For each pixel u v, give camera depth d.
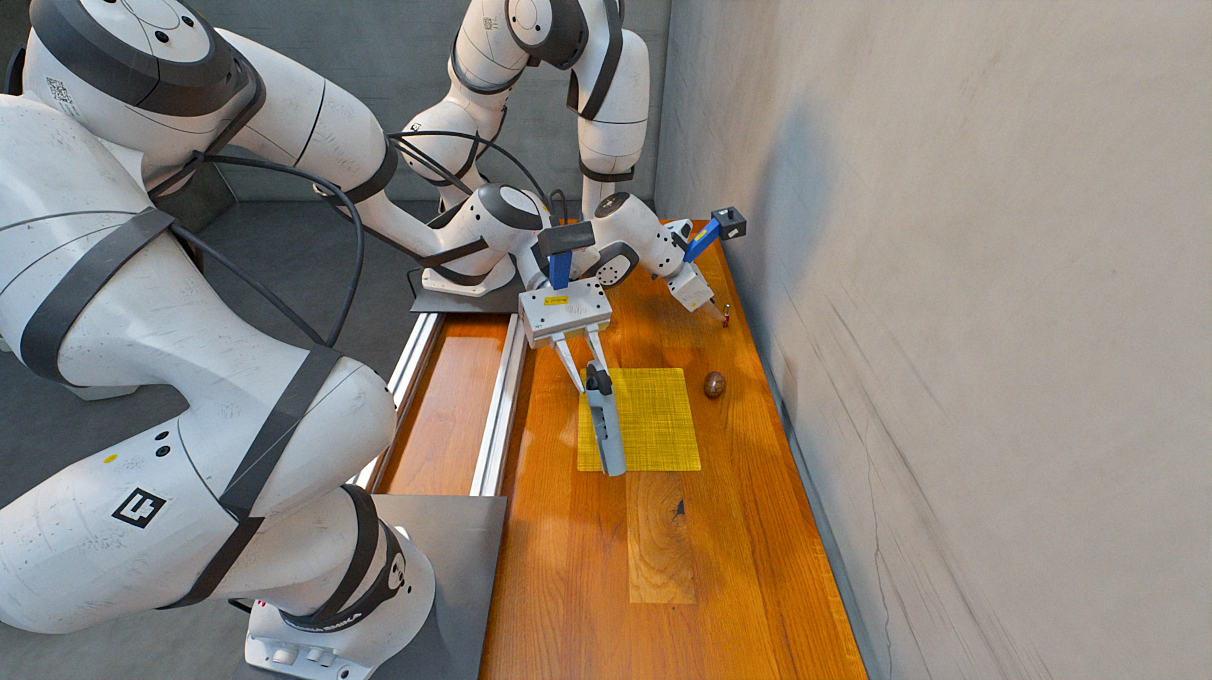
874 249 0.606
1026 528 0.389
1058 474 0.362
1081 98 0.345
